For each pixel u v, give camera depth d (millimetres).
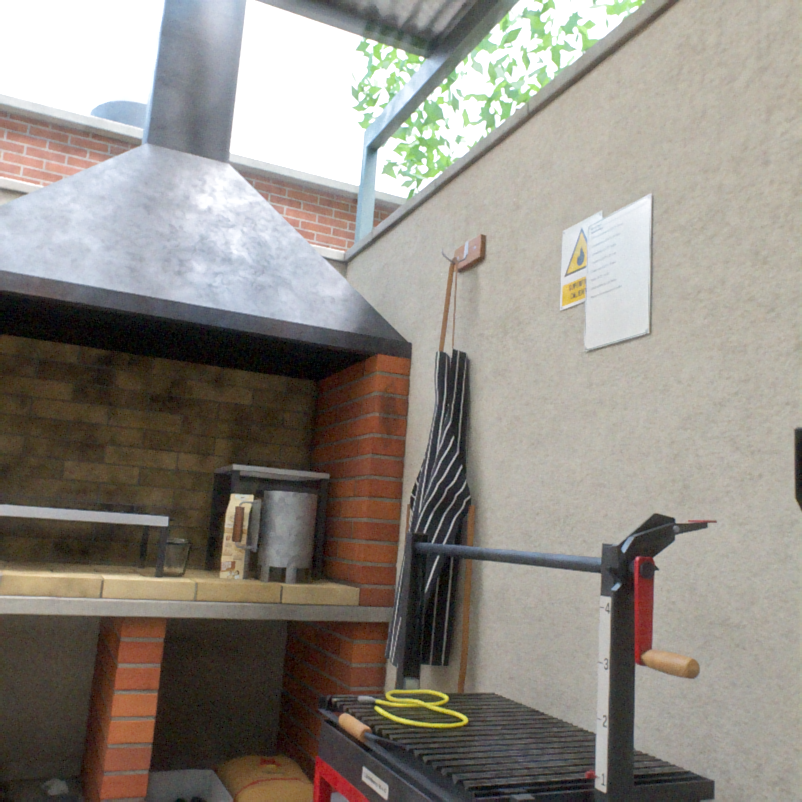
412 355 2646
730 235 1431
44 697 2724
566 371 1835
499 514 2018
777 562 1250
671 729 1403
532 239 2049
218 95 2823
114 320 2947
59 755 2721
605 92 1841
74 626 2790
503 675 1906
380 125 3460
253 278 2535
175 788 2524
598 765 1135
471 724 1473
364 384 2676
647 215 1638
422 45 3017
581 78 1940
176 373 2927
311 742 2683
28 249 2242
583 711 1624
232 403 3002
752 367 1346
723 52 1508
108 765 2140
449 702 1655
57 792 2472
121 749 2158
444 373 2238
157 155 2682
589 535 1681
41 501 2686
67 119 5420
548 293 1947
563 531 1765
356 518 2588
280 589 2365
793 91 1344
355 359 3055
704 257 1482
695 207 1521
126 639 2200
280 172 6021
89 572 2348
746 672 1276
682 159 1573
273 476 2983
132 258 2378
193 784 2548
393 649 2057
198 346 3073
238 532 2456
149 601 2197
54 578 2117
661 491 1504
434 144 5076
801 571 1209
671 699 1412
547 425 1876
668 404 1517
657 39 1693
